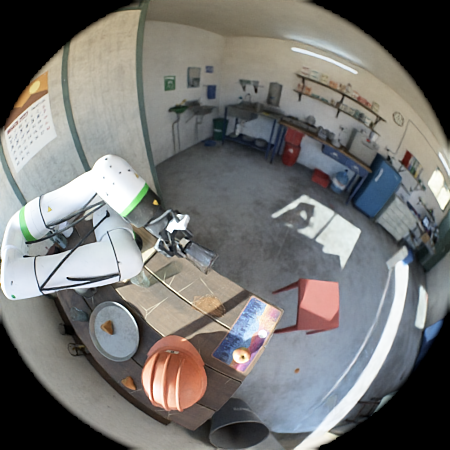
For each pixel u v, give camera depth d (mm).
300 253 1536
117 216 433
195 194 1952
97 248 310
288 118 1999
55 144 373
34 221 186
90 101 417
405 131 786
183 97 1915
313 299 814
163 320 473
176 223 374
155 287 547
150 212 342
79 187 292
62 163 478
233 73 2040
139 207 321
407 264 1428
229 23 722
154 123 1821
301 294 838
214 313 510
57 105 238
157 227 377
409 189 1321
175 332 451
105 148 713
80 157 575
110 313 442
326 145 1812
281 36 894
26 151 195
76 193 289
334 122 1805
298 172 2562
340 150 1692
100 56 222
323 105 1706
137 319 457
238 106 2503
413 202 1341
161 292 538
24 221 154
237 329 475
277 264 1447
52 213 240
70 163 531
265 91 2090
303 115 2073
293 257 1503
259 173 2370
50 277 177
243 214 1805
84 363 371
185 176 2178
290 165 2646
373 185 1611
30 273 128
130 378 287
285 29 615
